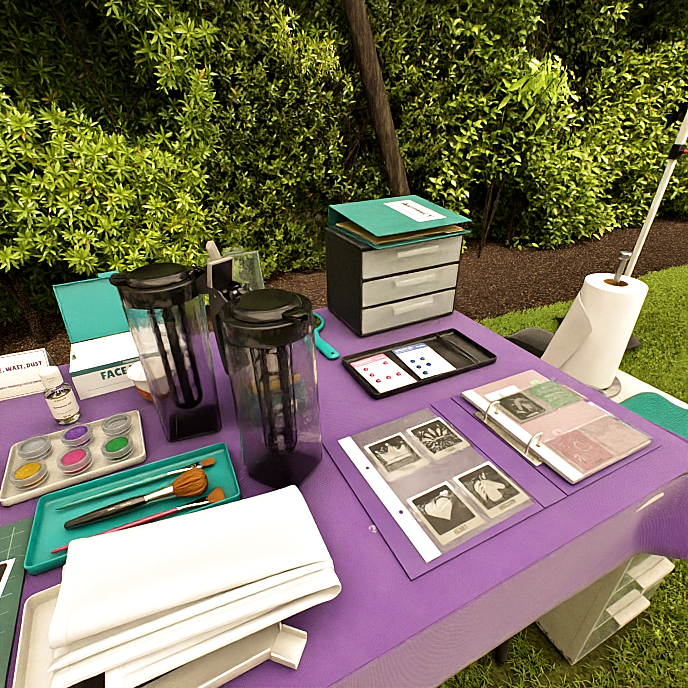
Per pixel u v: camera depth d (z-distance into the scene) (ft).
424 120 9.820
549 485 1.751
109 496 1.737
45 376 2.008
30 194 6.231
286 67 8.152
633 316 2.668
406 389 2.341
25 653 1.225
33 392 2.384
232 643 1.254
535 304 9.091
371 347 2.787
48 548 1.535
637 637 3.425
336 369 2.560
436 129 10.776
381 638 1.265
